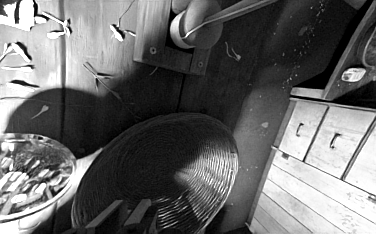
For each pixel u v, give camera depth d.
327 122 1.312
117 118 0.256
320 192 1.326
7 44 0.189
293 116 1.517
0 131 0.207
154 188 0.321
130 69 0.243
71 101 0.225
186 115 0.213
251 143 1.555
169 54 0.198
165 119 0.202
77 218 0.195
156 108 0.278
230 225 1.814
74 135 0.239
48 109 0.218
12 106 0.204
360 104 1.539
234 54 0.313
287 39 1.336
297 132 1.444
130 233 0.073
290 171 1.508
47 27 0.196
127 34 0.229
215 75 0.309
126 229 0.074
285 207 1.532
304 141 1.429
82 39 0.211
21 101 0.206
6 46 0.187
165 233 0.069
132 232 0.073
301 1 1.275
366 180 1.145
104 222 0.088
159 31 0.186
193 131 0.316
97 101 0.237
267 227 1.669
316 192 1.346
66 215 0.270
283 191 1.551
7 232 0.245
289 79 1.498
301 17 1.324
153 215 0.099
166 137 0.296
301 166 1.437
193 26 0.149
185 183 0.351
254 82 1.332
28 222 0.251
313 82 1.656
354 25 1.614
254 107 1.422
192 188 0.347
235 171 0.299
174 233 0.068
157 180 0.316
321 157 1.328
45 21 0.192
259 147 1.626
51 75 0.209
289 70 1.461
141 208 0.100
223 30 0.288
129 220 0.086
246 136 1.494
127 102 0.255
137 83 0.253
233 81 0.331
